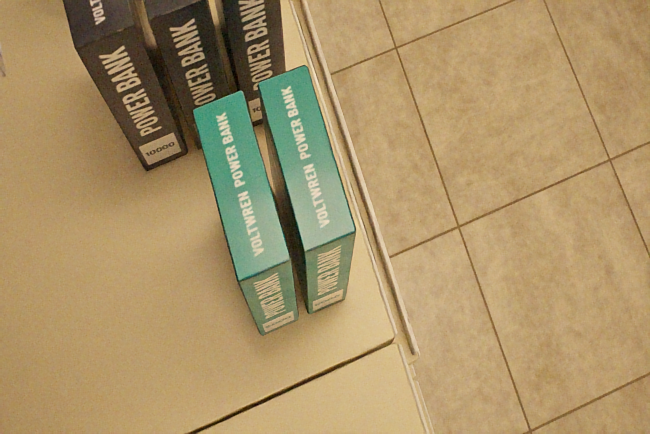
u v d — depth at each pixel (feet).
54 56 1.788
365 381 1.600
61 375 1.595
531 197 4.138
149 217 1.688
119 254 1.665
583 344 3.931
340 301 1.640
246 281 1.163
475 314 3.965
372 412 1.583
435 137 4.223
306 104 1.228
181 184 1.709
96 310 1.632
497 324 3.953
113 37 1.229
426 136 4.224
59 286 1.645
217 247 1.672
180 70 1.400
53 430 1.566
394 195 4.131
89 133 1.739
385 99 4.279
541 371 3.892
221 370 1.602
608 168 4.188
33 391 1.586
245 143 1.209
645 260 4.053
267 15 1.359
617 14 4.440
